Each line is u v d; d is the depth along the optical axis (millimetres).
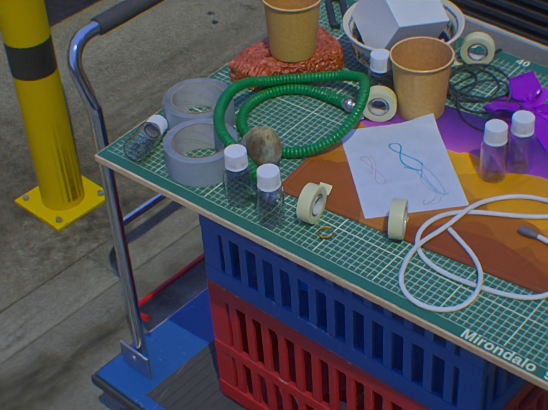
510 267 1515
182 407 2170
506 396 1720
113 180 1953
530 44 2081
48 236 2862
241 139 1769
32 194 2978
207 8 3677
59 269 2766
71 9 3718
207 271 1971
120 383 2228
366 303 1706
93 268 2762
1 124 3244
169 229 2857
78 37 1833
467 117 1776
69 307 2664
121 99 3308
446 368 1657
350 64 1913
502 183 1649
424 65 1796
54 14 3700
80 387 2474
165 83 3359
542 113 1775
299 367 1937
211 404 2172
